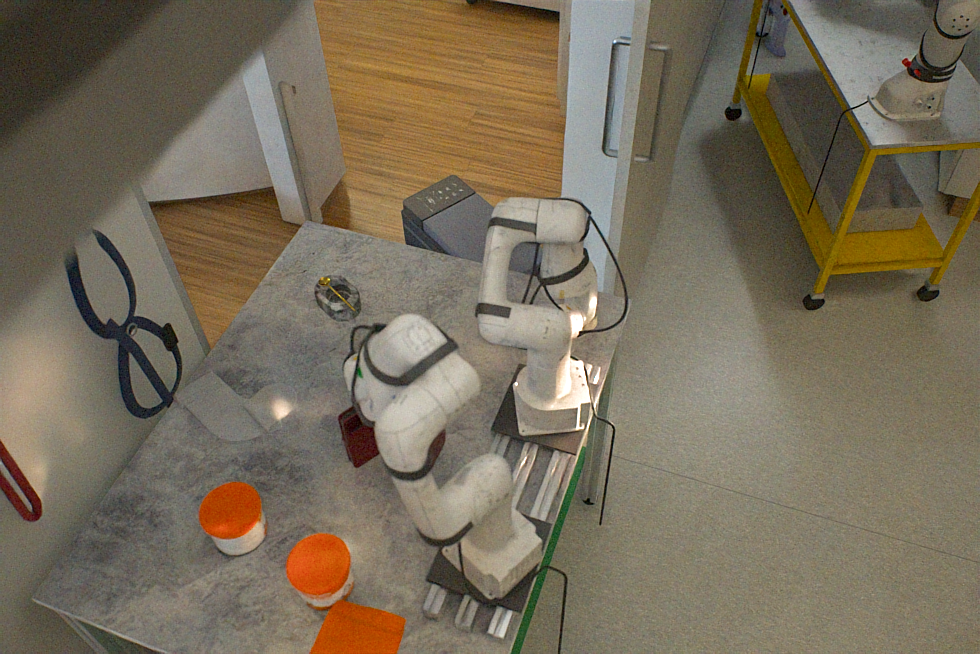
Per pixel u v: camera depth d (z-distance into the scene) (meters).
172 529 1.663
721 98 3.931
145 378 1.972
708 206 3.478
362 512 1.673
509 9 4.469
